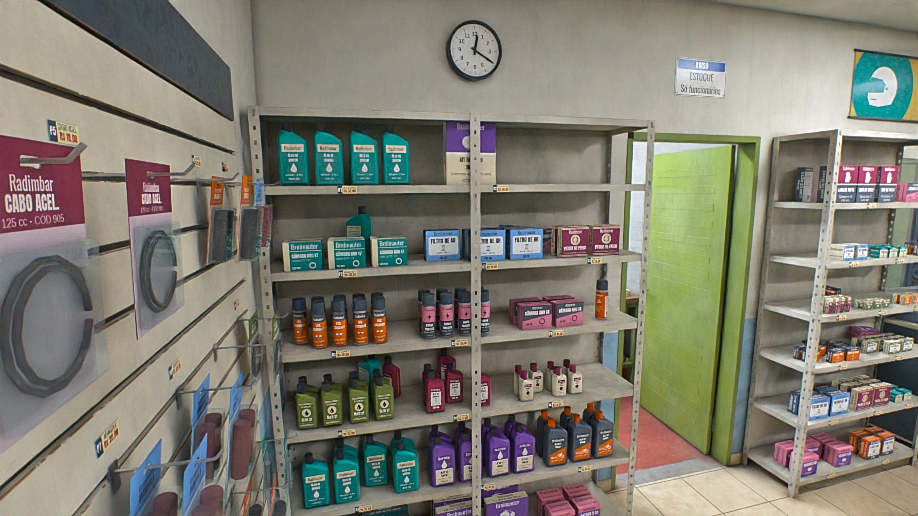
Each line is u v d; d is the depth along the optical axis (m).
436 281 2.154
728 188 2.680
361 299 1.760
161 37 0.816
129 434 0.639
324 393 1.771
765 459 2.732
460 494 2.104
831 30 2.544
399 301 2.123
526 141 2.163
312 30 1.867
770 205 2.582
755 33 2.415
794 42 2.490
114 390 0.626
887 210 2.856
